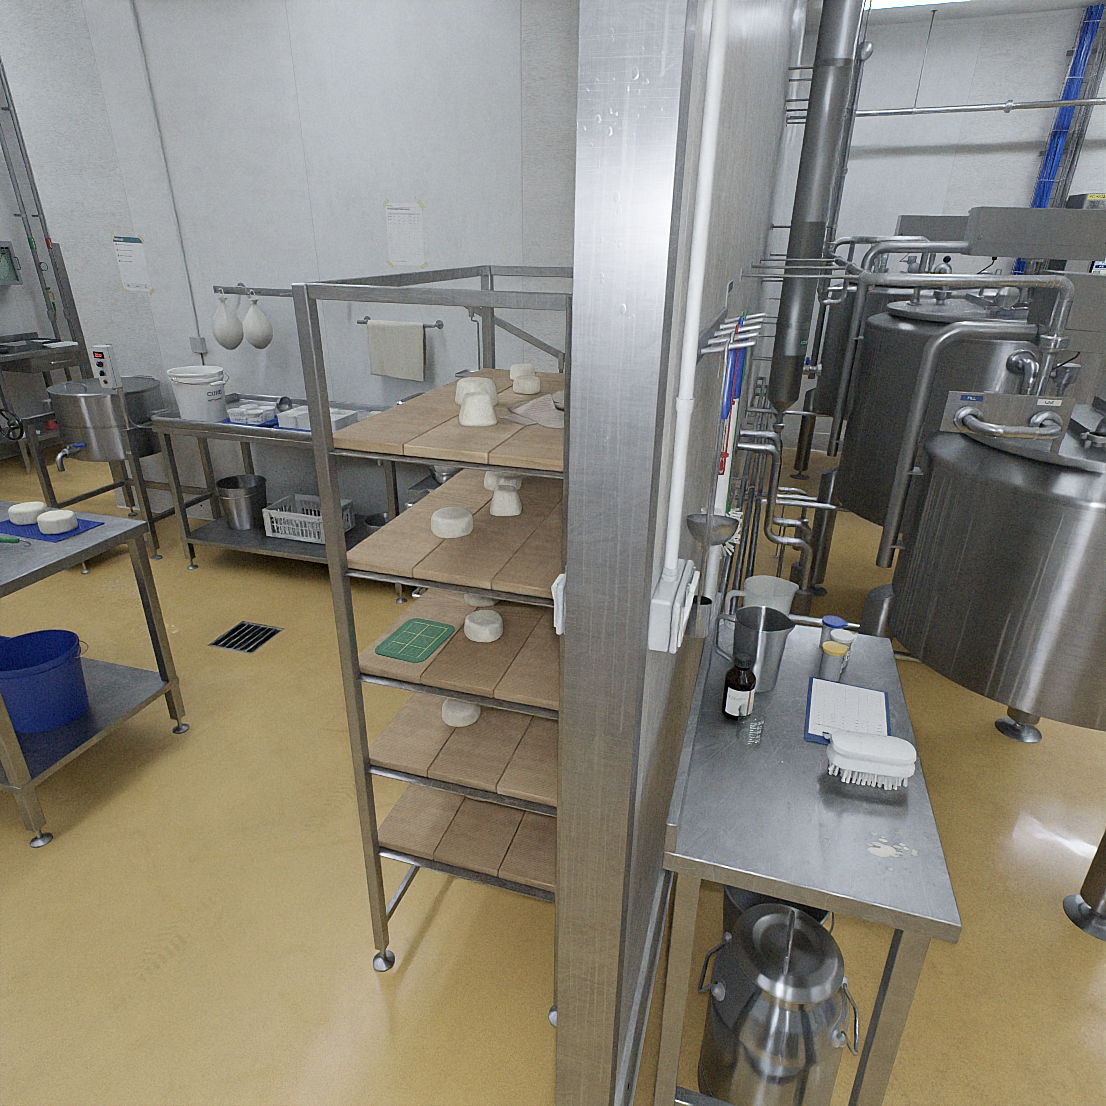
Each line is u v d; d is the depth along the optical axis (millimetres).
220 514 4785
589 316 826
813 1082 1464
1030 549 1873
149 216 4197
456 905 2142
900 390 3103
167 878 2228
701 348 1158
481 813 1908
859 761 1320
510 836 1837
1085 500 1766
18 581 2133
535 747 1756
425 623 1778
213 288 4059
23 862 2286
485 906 2140
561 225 3551
